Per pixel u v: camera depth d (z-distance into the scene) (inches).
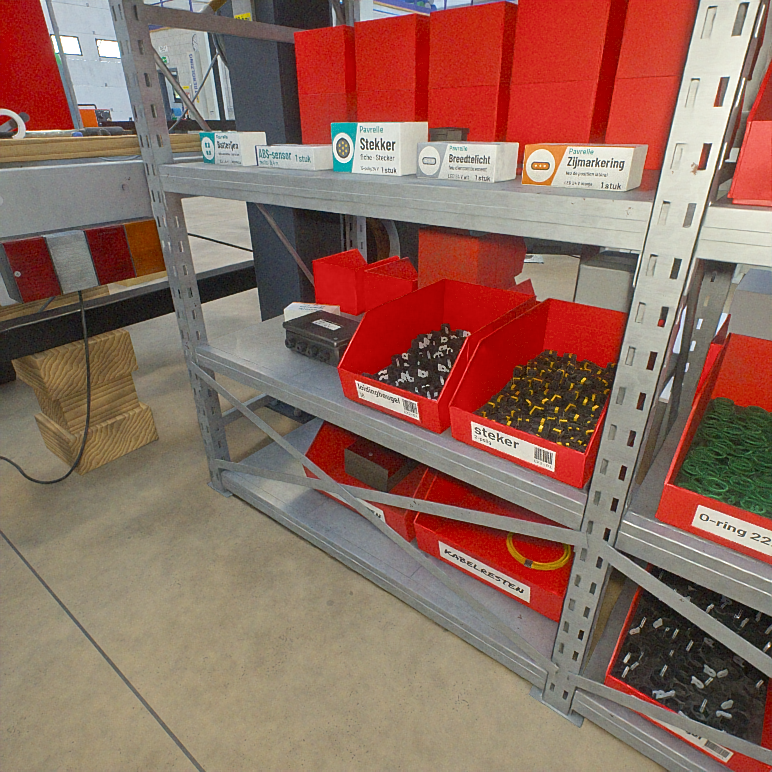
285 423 65.90
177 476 56.26
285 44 52.58
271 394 40.85
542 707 33.84
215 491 53.92
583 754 31.32
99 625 39.68
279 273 59.91
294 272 58.20
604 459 26.22
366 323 36.00
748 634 34.00
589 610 30.68
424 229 42.90
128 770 30.78
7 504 52.39
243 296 113.87
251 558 45.61
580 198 20.93
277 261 59.32
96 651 37.73
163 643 38.25
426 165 27.64
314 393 37.48
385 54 38.86
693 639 34.10
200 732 32.65
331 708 33.91
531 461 28.39
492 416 32.07
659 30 28.31
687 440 26.33
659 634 34.58
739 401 32.64
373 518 37.82
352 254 57.26
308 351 41.83
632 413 22.83
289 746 31.87
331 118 44.63
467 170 26.20
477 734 32.39
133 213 51.46
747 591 22.75
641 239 20.10
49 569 44.70
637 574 25.51
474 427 29.76
